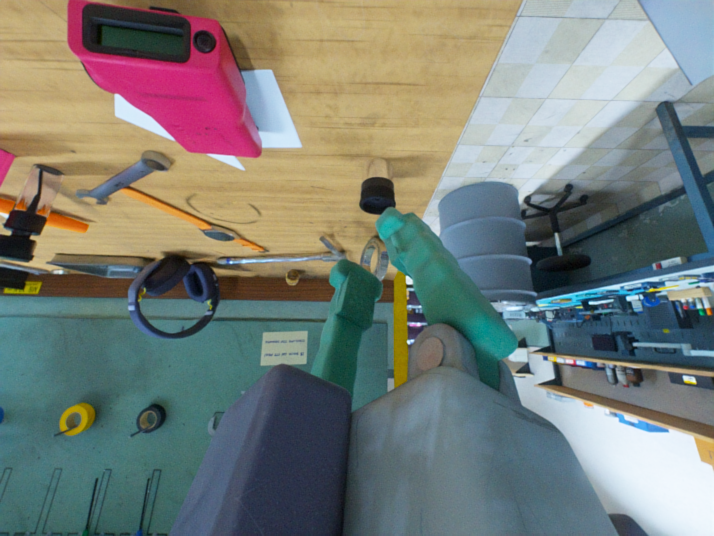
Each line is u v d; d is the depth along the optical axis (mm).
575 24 883
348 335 131
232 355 716
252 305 775
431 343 66
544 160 1566
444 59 153
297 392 52
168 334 528
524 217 2175
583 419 2329
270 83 169
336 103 184
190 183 287
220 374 701
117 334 726
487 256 1642
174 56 122
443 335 65
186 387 691
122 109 191
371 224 386
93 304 769
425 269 92
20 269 676
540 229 2573
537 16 863
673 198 1632
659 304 1546
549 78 1069
